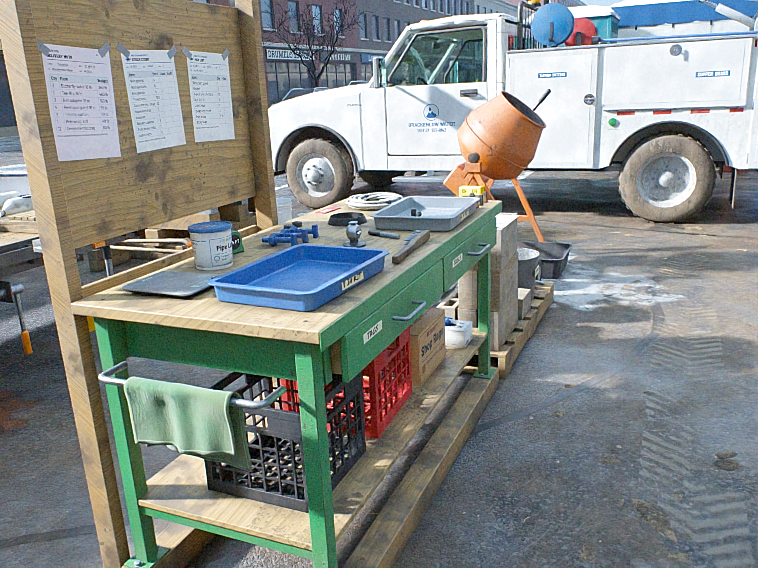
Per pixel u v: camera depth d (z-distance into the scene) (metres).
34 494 2.379
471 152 4.531
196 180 2.154
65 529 2.174
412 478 2.203
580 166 6.240
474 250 2.408
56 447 2.696
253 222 5.946
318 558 1.588
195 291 1.636
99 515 1.855
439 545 2.012
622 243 5.504
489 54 6.472
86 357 1.714
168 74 2.000
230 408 1.473
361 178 9.835
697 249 5.203
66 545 2.097
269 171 2.430
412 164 7.106
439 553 1.978
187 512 1.735
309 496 1.544
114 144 1.827
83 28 1.705
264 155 2.407
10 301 2.955
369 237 2.205
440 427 2.521
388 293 1.691
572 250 5.361
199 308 1.557
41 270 5.571
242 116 2.357
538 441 2.562
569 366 3.213
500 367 3.100
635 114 5.948
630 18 10.073
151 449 2.645
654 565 1.887
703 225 6.000
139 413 1.537
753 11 9.433
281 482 1.722
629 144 6.487
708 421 2.646
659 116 5.876
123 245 5.669
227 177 2.303
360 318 1.545
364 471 1.880
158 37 1.951
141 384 1.513
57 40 1.637
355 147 7.316
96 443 1.772
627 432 2.594
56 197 1.595
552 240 5.722
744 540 1.969
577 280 4.559
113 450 2.651
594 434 2.592
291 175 7.721
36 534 2.156
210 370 3.376
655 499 2.178
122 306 1.601
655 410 2.753
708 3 7.103
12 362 3.610
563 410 2.791
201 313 1.520
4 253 2.921
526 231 6.106
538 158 6.372
